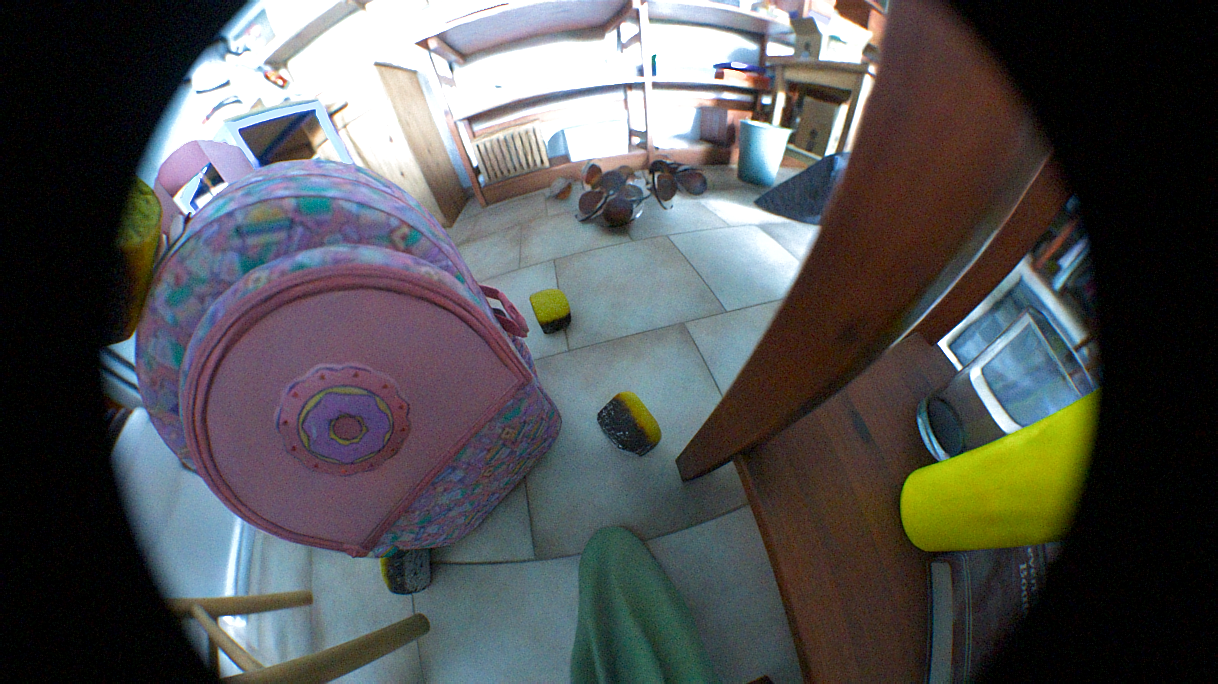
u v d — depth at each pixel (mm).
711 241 613
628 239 655
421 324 131
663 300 499
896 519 93
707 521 270
